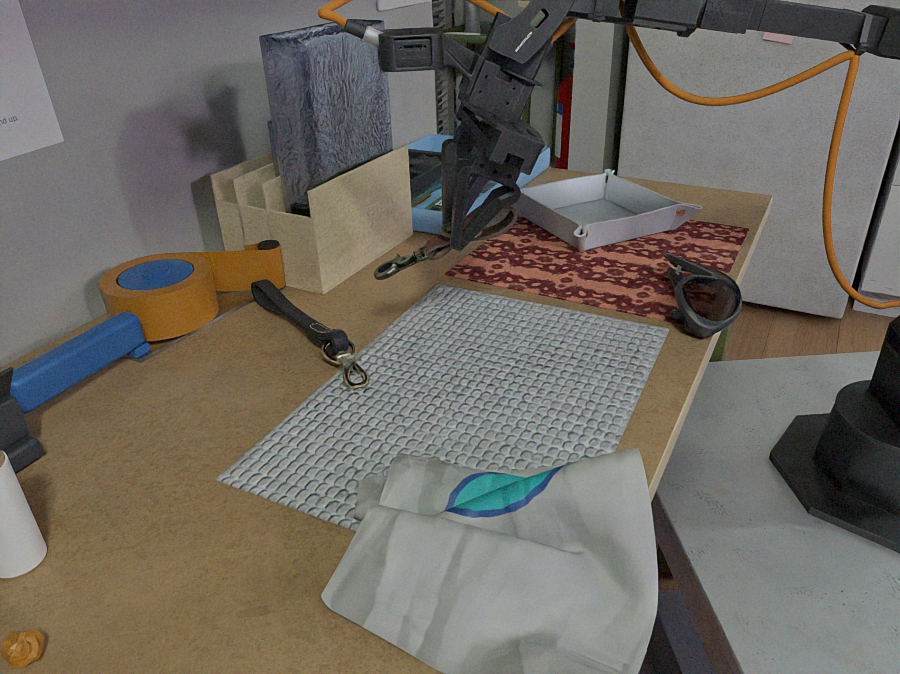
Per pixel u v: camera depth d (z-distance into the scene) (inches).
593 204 39.71
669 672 38.63
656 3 19.42
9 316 26.74
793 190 81.04
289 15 36.27
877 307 26.05
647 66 22.63
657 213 34.99
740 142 81.38
